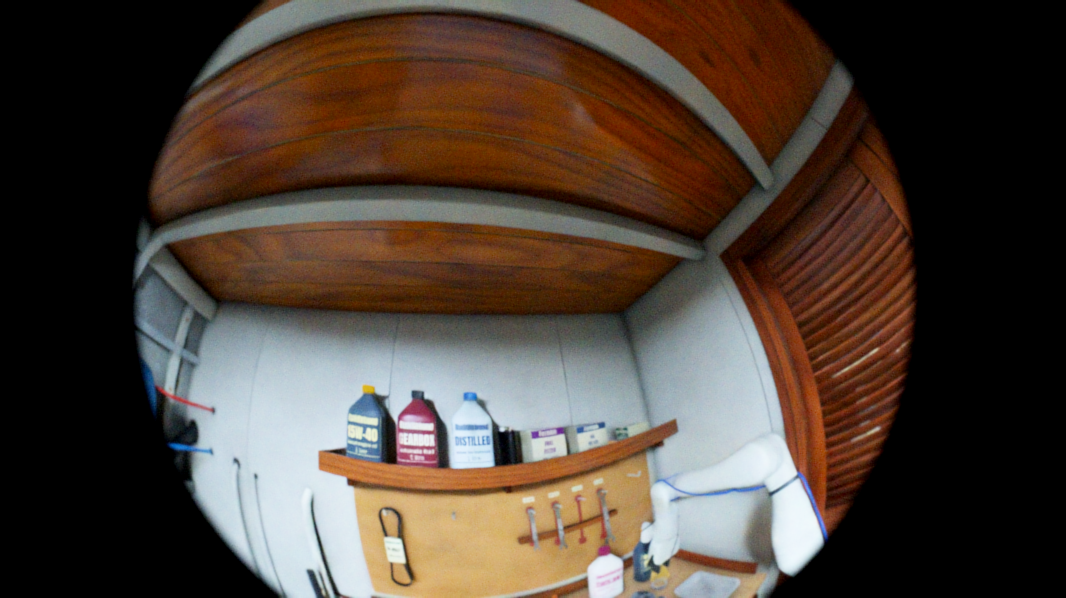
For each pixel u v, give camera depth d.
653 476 0.628
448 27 0.147
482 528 0.418
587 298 0.860
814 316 0.273
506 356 0.786
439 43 0.165
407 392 0.615
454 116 0.269
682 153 0.350
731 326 0.507
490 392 0.698
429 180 0.359
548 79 0.238
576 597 0.252
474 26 0.153
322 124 0.201
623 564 0.364
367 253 0.476
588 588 0.290
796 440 0.199
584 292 0.814
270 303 0.534
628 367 0.897
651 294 0.878
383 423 0.465
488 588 0.271
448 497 0.455
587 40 0.157
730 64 0.153
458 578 0.278
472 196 0.378
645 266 0.721
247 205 0.211
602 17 0.125
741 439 0.372
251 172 0.184
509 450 0.508
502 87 0.242
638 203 0.474
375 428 0.435
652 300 0.869
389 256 0.502
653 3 0.105
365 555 0.232
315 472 0.344
